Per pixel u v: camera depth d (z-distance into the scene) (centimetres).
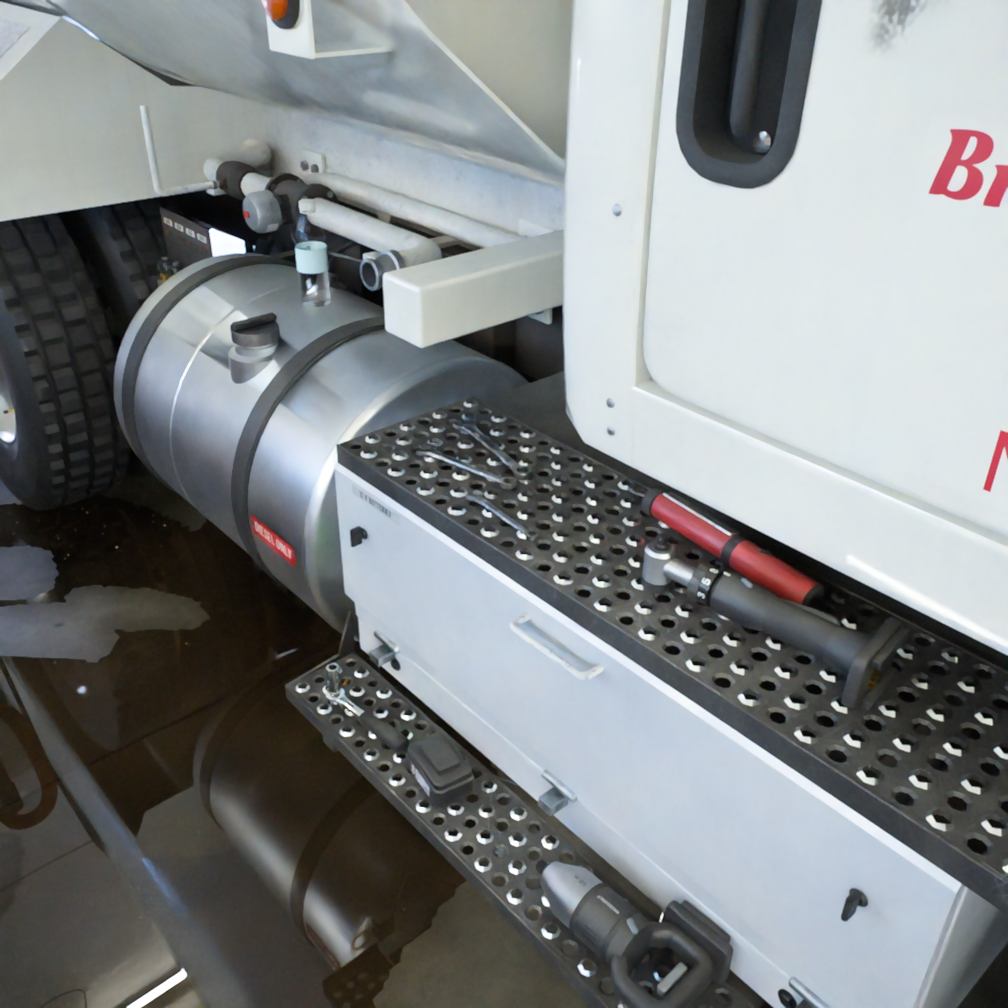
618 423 122.8
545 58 137.9
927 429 90.3
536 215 201.2
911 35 79.5
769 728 103.8
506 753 157.6
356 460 152.5
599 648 125.4
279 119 262.7
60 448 274.6
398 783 159.4
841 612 121.0
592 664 127.7
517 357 227.1
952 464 89.8
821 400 97.9
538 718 142.1
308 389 187.1
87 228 278.8
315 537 180.0
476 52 130.5
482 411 170.7
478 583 142.1
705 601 116.8
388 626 168.8
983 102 77.1
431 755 156.5
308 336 198.4
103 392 274.1
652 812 128.7
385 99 151.7
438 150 173.2
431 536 147.7
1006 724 105.0
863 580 103.6
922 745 102.1
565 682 133.8
